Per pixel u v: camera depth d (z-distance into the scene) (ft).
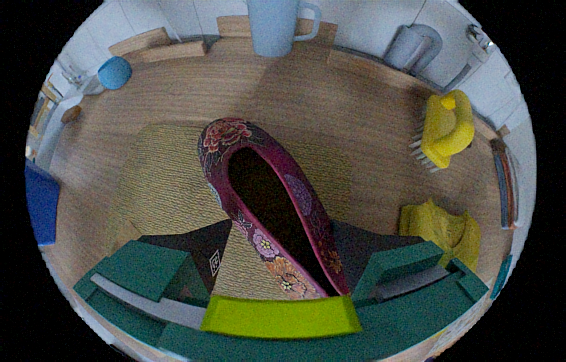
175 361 0.232
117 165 0.504
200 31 0.762
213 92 0.623
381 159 0.553
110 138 0.543
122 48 0.734
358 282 0.203
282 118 0.587
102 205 0.446
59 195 0.420
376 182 0.524
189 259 0.181
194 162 0.511
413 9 0.360
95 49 0.620
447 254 0.363
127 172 0.488
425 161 0.522
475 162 0.590
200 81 0.647
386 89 0.685
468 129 0.311
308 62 0.711
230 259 0.423
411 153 0.559
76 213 0.413
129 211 0.443
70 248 0.342
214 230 0.291
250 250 0.435
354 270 0.225
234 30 0.745
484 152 0.628
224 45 0.759
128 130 0.558
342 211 0.480
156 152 0.518
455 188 0.530
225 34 0.776
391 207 0.497
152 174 0.491
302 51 0.747
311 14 0.610
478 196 0.521
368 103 0.639
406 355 0.246
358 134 0.581
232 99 0.611
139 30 0.633
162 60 0.727
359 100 0.640
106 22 0.388
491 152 0.641
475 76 0.502
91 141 0.536
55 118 0.888
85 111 0.609
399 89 0.698
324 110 0.608
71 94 0.895
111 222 0.421
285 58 0.715
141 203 0.456
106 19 0.355
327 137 0.569
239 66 0.684
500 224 0.460
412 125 0.620
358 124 0.596
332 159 0.533
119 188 0.466
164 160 0.509
